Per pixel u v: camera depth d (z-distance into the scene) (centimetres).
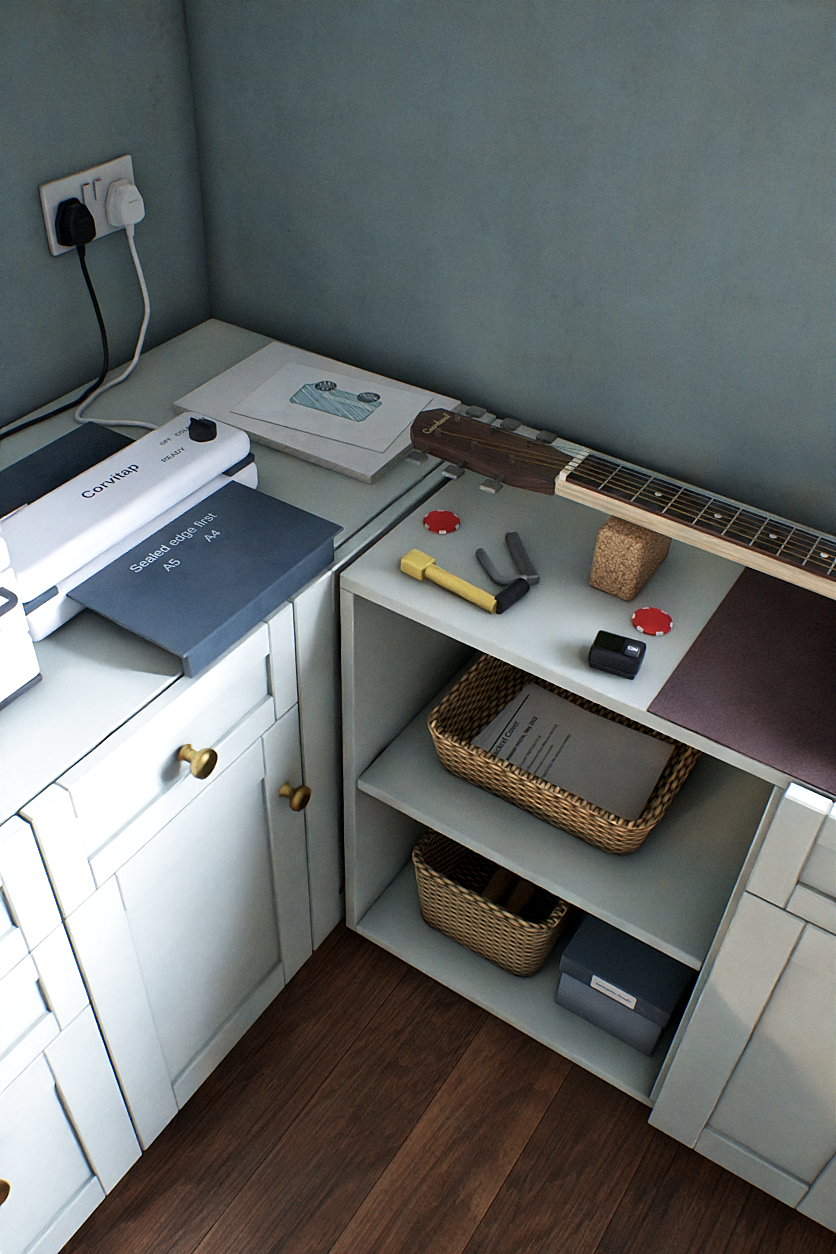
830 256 104.4
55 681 96.5
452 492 121.7
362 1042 146.7
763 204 105.3
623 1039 137.2
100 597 99.4
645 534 104.0
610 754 132.6
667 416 124.6
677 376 121.1
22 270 126.0
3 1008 90.7
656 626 104.6
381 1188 131.8
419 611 105.9
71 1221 117.0
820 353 110.3
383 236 133.1
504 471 108.8
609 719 137.7
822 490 118.6
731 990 107.5
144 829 99.0
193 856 110.3
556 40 107.7
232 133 137.4
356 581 109.0
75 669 97.7
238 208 143.8
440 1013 150.4
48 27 115.6
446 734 125.1
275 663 107.9
